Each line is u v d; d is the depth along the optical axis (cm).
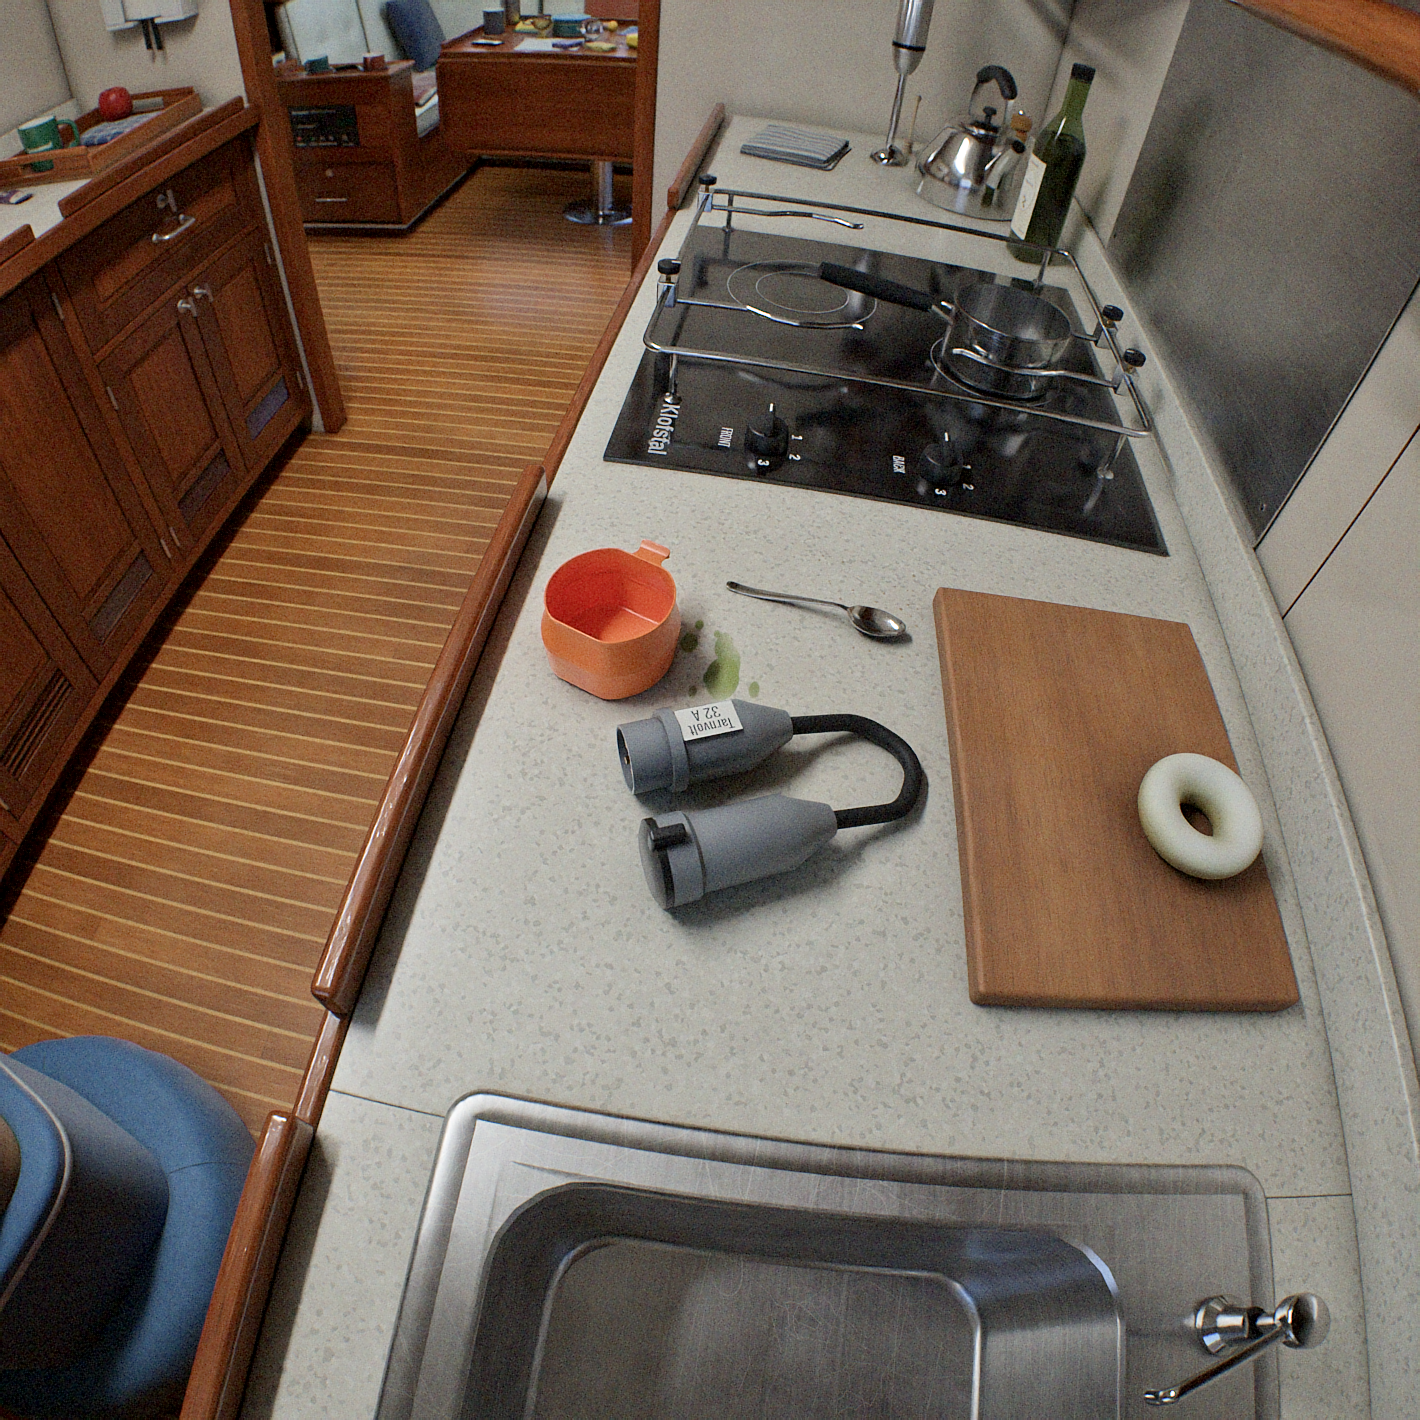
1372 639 49.3
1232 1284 36.7
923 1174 40.2
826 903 49.7
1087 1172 40.4
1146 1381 33.9
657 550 58.7
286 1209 35.5
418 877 48.4
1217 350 72.7
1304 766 53.3
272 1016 126.2
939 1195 39.7
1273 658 58.9
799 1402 46.0
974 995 45.6
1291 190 59.1
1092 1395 35.6
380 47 303.7
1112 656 61.1
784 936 48.2
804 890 50.1
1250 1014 46.6
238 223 159.3
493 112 257.3
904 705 59.2
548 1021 44.1
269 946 133.2
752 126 140.8
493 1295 37.1
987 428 80.7
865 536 69.7
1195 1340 35.0
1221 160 71.2
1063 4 119.5
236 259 162.4
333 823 148.5
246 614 177.0
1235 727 60.7
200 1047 121.4
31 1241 66.5
